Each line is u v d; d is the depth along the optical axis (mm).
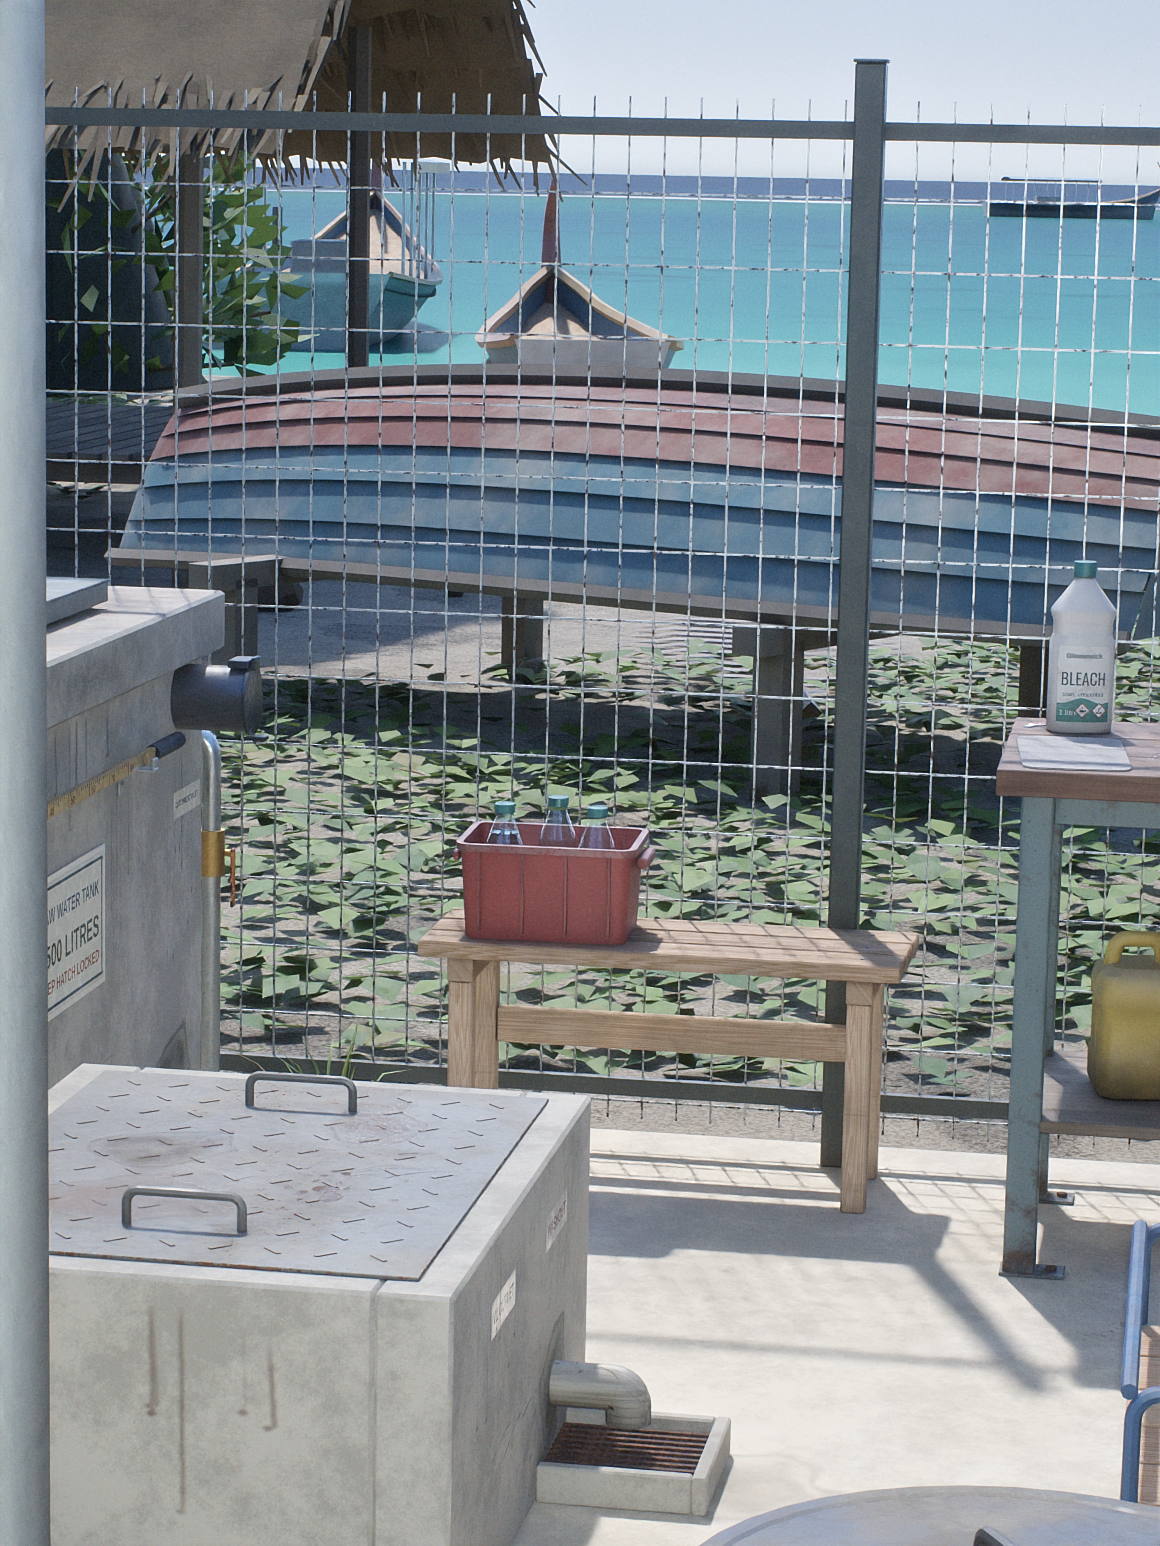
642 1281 5528
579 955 5904
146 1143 4588
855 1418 4937
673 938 6001
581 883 5928
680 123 5979
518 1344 4425
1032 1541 2321
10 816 1230
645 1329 5298
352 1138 4632
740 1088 6223
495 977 6170
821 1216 5893
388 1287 4035
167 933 5998
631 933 6034
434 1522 4046
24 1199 1265
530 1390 4526
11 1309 1256
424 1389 4023
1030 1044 5530
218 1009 6284
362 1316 4022
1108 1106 5641
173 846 6009
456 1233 4245
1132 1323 3934
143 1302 4064
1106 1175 6170
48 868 5348
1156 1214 5942
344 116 6073
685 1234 5777
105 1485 4107
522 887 5934
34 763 1253
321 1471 4060
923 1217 5899
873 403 5967
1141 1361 4206
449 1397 4022
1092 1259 5687
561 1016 6165
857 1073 5871
